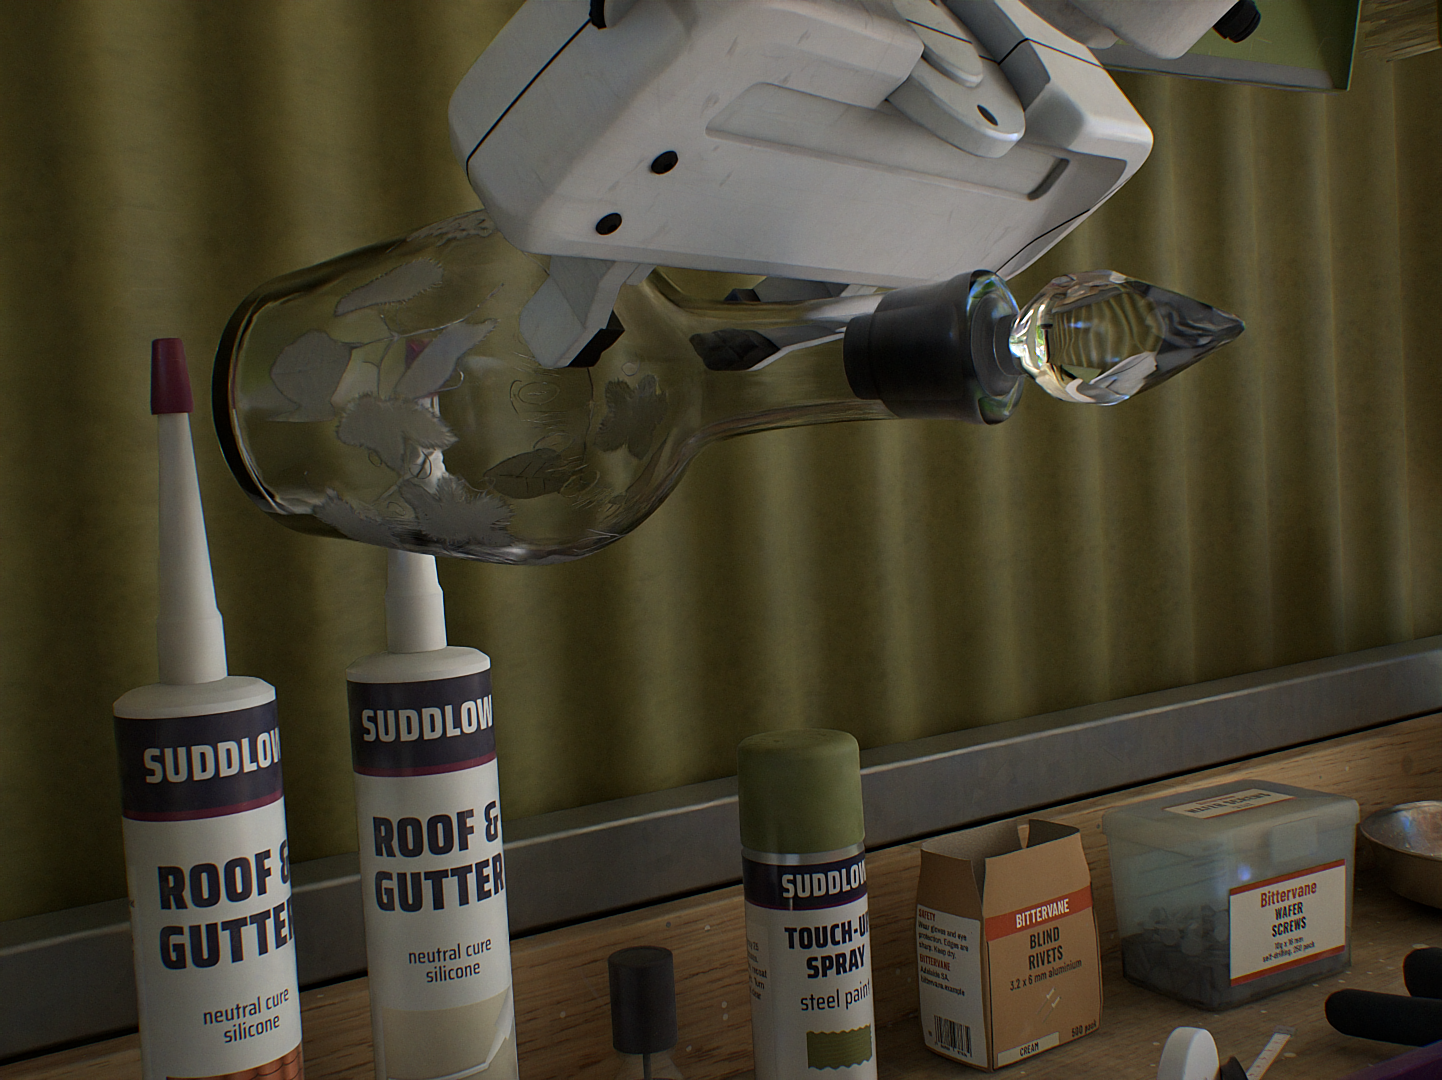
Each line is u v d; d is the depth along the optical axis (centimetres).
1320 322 105.3
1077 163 42.9
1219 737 93.6
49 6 62.1
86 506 63.2
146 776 50.5
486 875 56.6
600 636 76.3
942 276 44.6
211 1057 50.8
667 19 30.0
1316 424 105.6
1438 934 85.9
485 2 73.0
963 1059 72.0
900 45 33.7
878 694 85.2
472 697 56.2
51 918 60.7
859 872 65.3
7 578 62.5
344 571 68.9
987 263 45.5
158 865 50.6
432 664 55.5
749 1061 72.8
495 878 57.1
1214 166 100.3
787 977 64.5
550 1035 67.2
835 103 34.7
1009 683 91.0
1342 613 108.0
